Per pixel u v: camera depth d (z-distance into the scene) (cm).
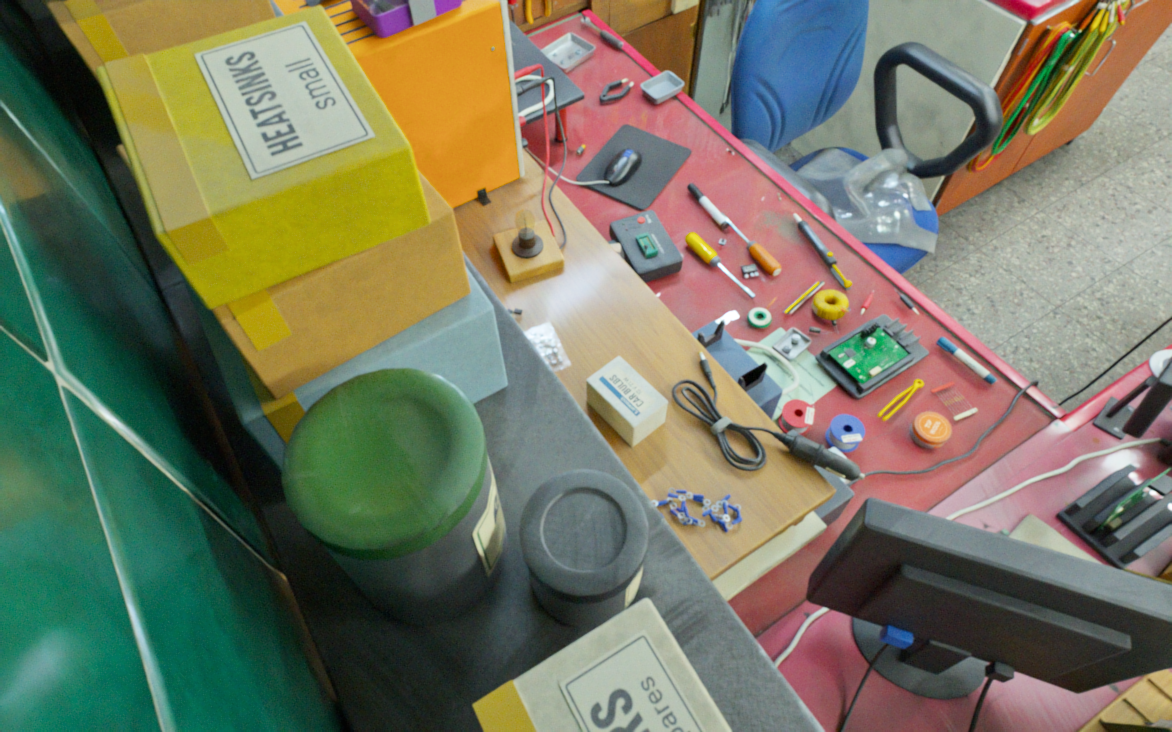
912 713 102.1
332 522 25.8
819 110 200.7
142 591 18.7
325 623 33.8
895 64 197.2
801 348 135.0
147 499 22.7
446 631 33.4
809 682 104.4
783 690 31.8
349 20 82.2
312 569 35.2
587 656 24.1
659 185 159.2
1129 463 116.7
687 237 148.1
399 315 33.1
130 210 48.6
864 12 188.0
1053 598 79.8
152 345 35.3
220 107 28.0
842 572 92.2
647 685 23.6
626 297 93.0
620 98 175.2
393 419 28.1
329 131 27.2
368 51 79.3
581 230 99.6
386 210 28.4
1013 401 127.5
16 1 62.7
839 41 189.0
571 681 23.7
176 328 44.7
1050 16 194.0
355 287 30.3
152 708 15.9
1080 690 95.9
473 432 27.6
